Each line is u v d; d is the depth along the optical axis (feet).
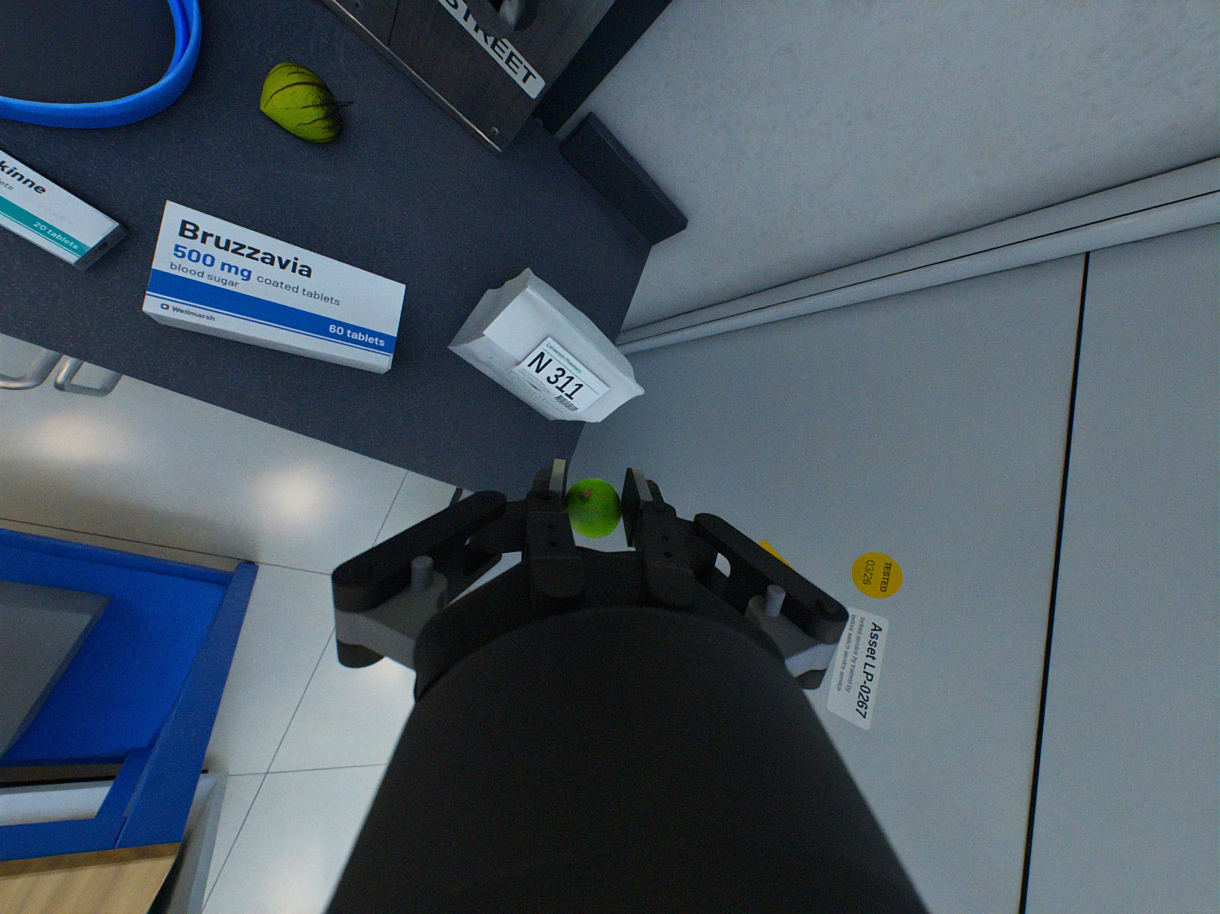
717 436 1.858
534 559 0.324
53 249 0.777
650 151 1.422
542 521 0.396
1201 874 0.687
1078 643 0.877
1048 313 1.144
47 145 0.801
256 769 3.338
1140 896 0.718
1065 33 0.858
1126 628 0.840
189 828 2.875
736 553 0.430
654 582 0.320
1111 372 1.005
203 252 0.844
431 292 1.242
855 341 1.543
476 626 0.285
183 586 2.699
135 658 2.579
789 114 1.171
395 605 0.319
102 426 2.773
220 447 3.134
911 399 1.317
